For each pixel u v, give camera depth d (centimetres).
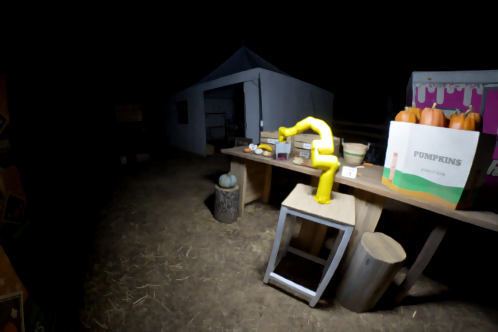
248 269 139.9
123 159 560.5
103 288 128.9
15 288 60.5
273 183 324.2
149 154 632.4
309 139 157.2
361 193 91.0
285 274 125.0
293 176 348.3
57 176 483.4
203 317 101.4
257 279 127.2
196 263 156.1
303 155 154.5
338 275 104.6
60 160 500.5
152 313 107.2
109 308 109.9
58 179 452.3
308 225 136.9
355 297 70.0
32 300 69.9
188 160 557.0
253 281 126.0
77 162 526.6
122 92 547.3
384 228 131.6
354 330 56.3
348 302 73.7
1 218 133.7
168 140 838.9
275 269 133.2
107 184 390.5
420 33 445.6
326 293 93.6
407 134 53.8
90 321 96.8
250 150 195.8
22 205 175.3
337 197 95.9
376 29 930.7
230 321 95.2
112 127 554.6
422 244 81.4
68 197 326.5
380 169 102.4
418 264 45.6
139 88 563.9
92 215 255.9
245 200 238.4
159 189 345.0
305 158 142.5
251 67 445.4
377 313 57.1
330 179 87.7
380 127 433.6
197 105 568.5
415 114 50.9
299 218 201.1
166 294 124.1
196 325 95.8
